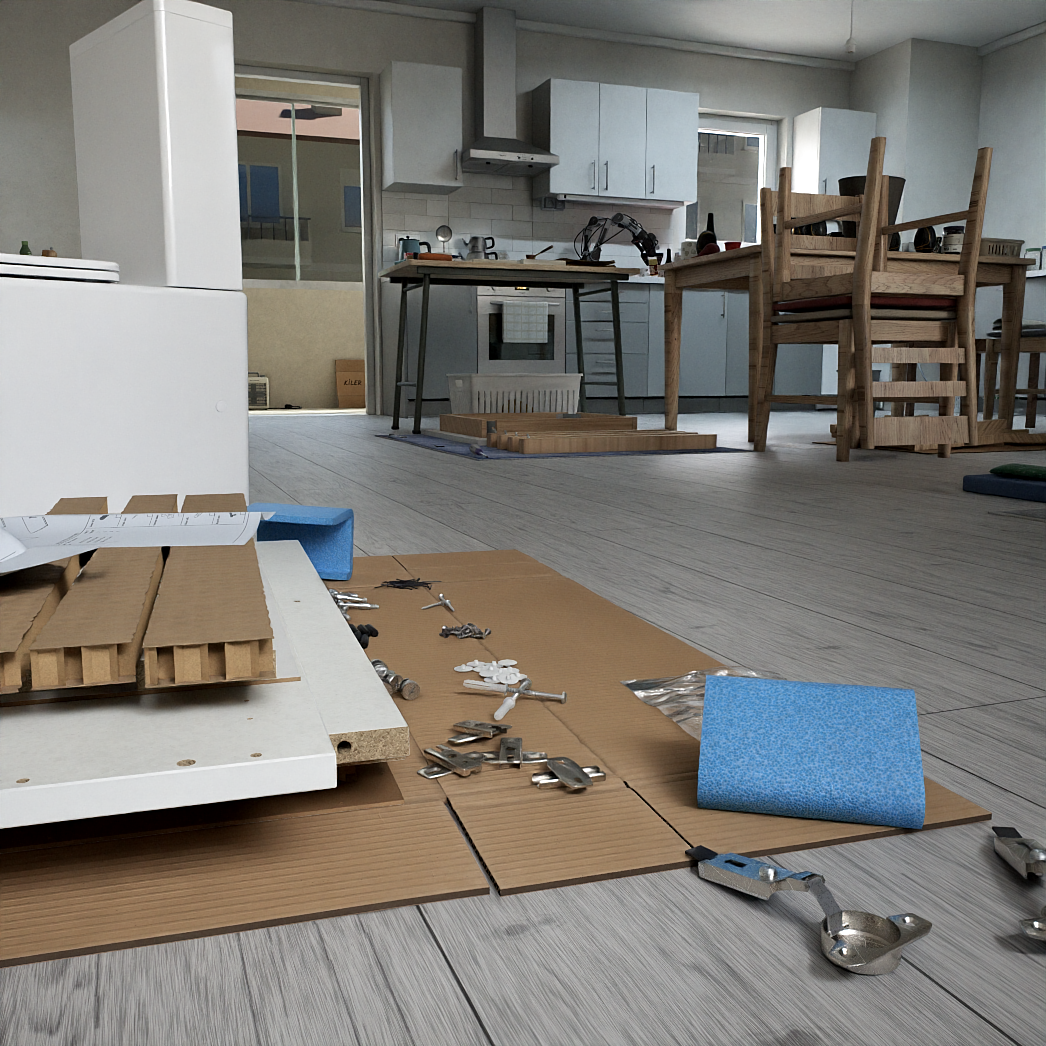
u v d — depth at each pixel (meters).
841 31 7.000
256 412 7.341
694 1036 0.405
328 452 3.495
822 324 3.147
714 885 0.524
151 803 0.468
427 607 1.124
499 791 0.631
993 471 2.291
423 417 6.418
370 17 6.457
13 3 5.765
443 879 0.521
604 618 1.081
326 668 0.697
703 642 1.002
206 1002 0.427
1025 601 1.181
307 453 3.451
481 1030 0.409
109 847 0.557
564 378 4.854
